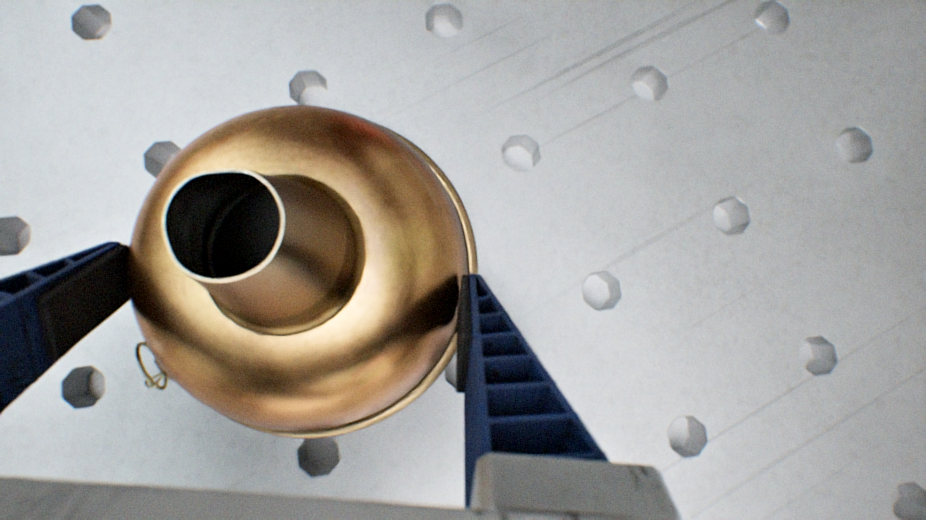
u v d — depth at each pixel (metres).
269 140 0.138
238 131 0.139
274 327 0.129
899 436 0.174
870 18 0.192
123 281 0.144
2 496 0.053
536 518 0.057
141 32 0.178
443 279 0.141
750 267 0.179
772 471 0.171
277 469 0.163
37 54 0.175
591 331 0.173
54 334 0.120
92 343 0.165
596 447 0.085
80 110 0.174
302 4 0.182
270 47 0.179
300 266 0.105
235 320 0.130
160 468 0.162
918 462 0.173
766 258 0.179
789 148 0.184
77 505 0.053
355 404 0.137
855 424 0.174
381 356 0.134
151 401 0.164
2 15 0.176
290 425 0.139
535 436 0.091
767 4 0.193
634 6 0.188
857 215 0.183
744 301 0.177
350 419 0.145
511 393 0.099
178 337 0.131
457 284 0.148
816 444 0.172
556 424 0.091
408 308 0.135
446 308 0.143
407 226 0.137
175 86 0.176
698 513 0.168
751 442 0.171
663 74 0.186
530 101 0.182
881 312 0.179
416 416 0.167
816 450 0.172
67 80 0.175
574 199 0.178
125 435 0.162
